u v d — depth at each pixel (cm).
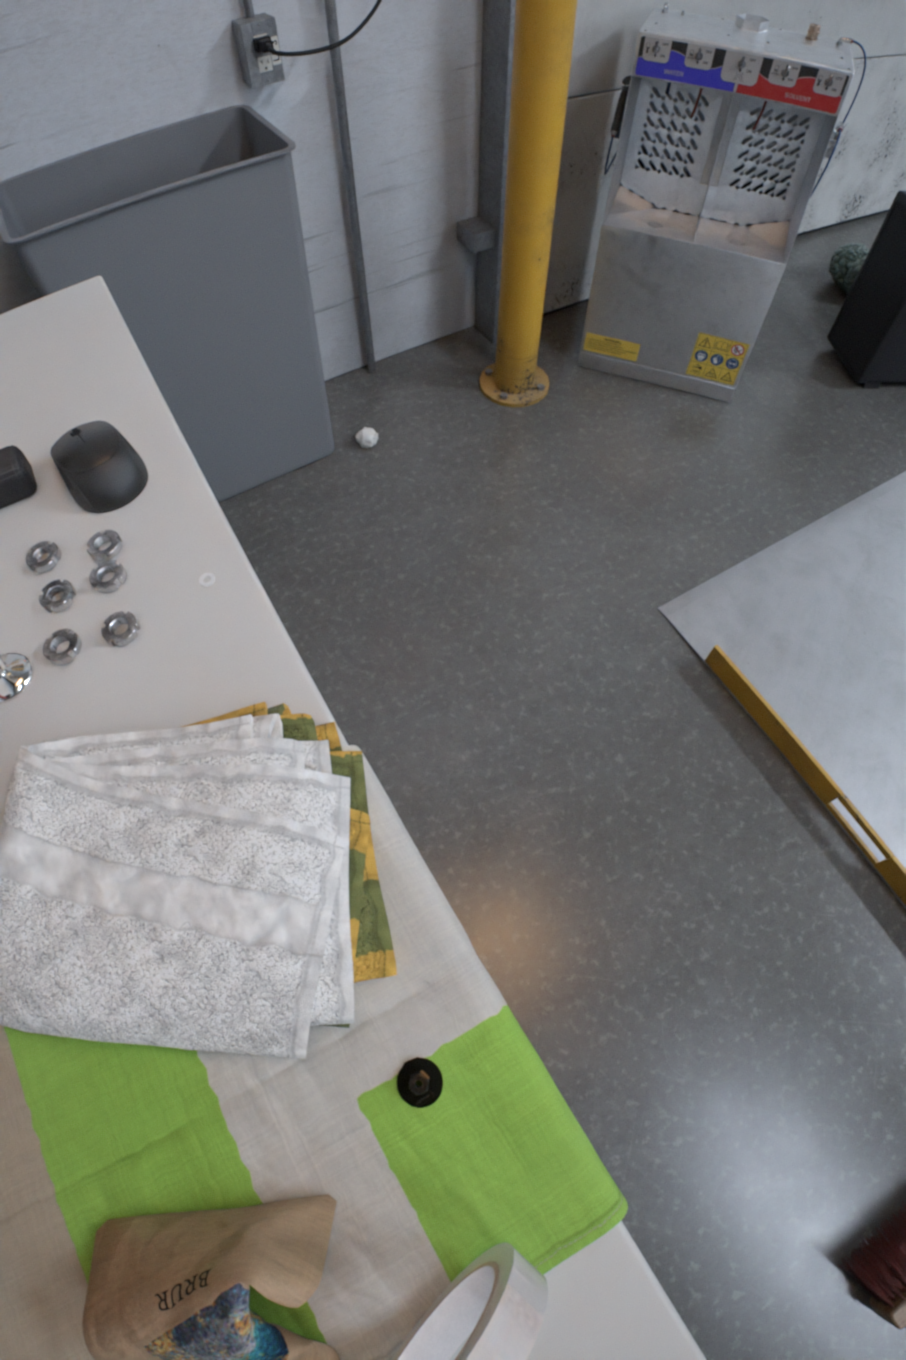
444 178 154.6
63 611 47.5
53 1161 31.0
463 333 196.9
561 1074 105.2
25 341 64.2
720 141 136.8
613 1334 27.3
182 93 112.7
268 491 167.2
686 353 172.4
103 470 50.3
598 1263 28.8
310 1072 33.2
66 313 66.3
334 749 40.7
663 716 135.5
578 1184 30.3
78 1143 31.4
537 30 105.1
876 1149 97.1
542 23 103.8
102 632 45.6
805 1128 99.5
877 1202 93.4
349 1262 29.0
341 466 170.7
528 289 153.1
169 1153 31.3
